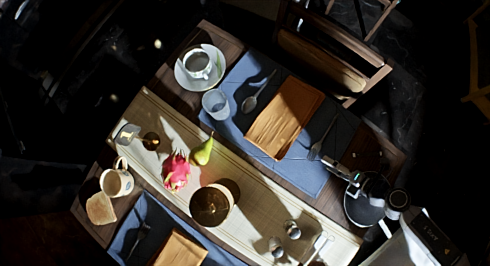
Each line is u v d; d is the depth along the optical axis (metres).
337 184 0.645
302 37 0.692
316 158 0.657
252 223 0.623
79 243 0.976
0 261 0.282
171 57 0.718
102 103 1.464
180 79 0.686
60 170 0.937
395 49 1.564
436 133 1.439
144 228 0.609
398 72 1.526
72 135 1.306
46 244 0.728
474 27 1.427
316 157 0.658
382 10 1.629
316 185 0.642
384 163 0.478
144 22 1.592
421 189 1.361
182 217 0.624
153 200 0.629
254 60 0.713
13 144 0.623
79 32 1.594
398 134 1.436
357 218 0.531
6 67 0.945
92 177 0.640
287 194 0.639
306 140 0.667
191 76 0.695
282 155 0.648
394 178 0.648
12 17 0.794
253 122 0.658
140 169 0.647
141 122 0.675
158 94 0.694
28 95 1.091
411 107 1.475
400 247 0.643
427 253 0.304
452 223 1.300
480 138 1.433
